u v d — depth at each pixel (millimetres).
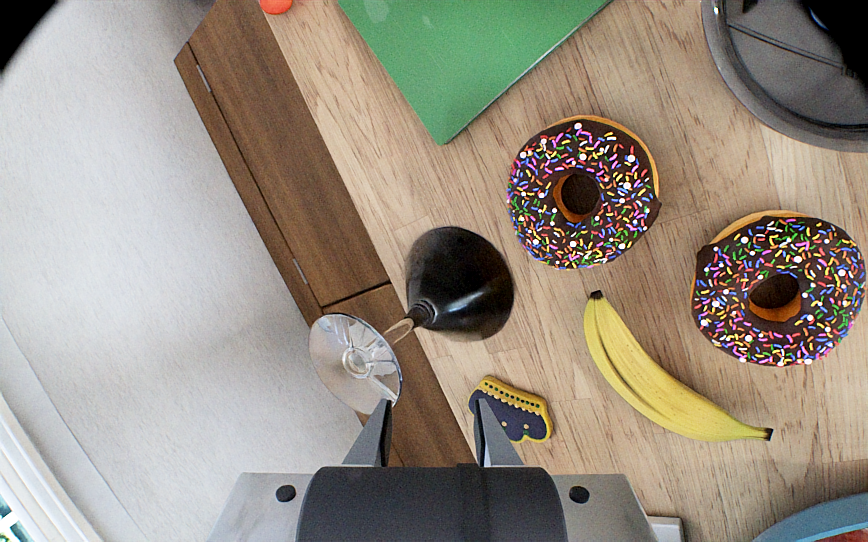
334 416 1048
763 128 244
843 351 272
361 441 179
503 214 358
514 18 276
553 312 375
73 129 700
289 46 383
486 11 282
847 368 275
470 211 371
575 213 329
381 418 194
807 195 247
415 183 385
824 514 271
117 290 730
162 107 840
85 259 696
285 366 970
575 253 296
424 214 395
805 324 245
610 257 294
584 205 323
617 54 266
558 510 103
